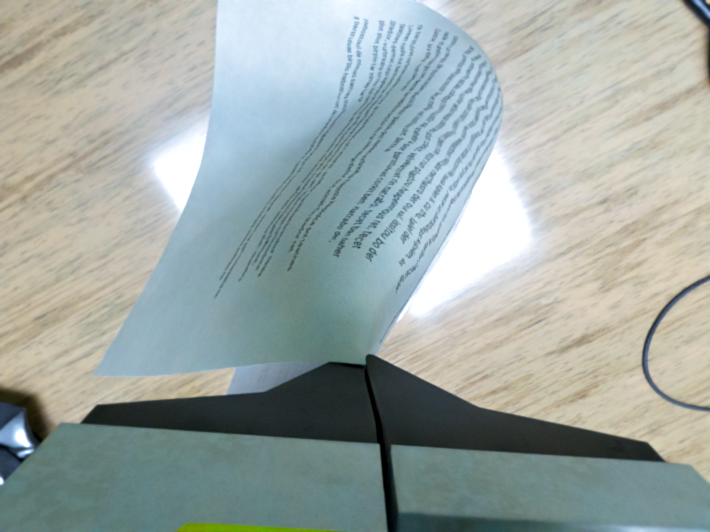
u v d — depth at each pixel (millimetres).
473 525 50
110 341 299
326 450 58
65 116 260
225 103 259
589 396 330
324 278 125
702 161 288
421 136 178
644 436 342
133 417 65
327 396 81
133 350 198
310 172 199
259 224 192
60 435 56
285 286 137
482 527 50
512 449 66
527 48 264
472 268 299
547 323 312
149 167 270
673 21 264
